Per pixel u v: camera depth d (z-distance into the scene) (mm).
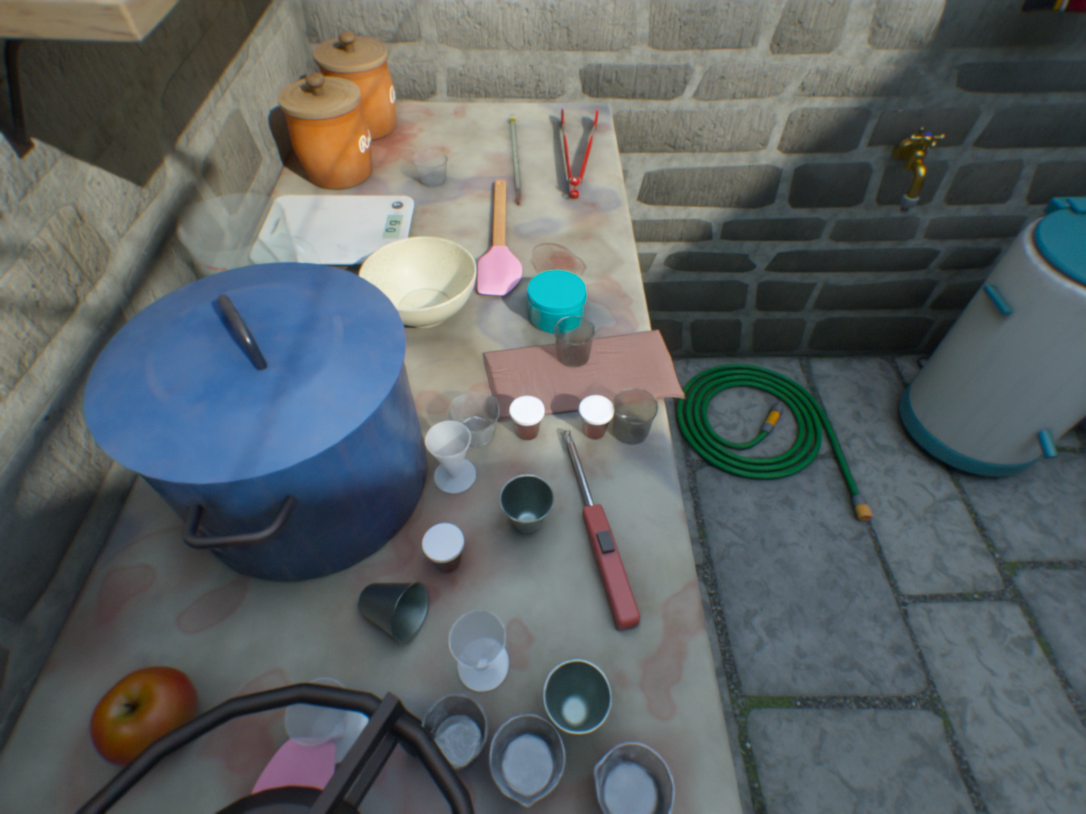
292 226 938
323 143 965
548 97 1293
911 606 1422
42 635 555
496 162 1098
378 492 564
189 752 510
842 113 1336
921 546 1517
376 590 561
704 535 1529
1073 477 1649
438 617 581
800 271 1665
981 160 1434
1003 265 1375
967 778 1213
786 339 1862
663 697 540
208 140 841
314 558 572
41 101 559
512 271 887
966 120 1358
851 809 1173
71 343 590
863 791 1192
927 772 1215
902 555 1502
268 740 516
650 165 1417
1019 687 1316
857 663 1339
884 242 1601
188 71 794
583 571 612
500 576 607
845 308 1771
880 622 1396
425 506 656
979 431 1523
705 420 1729
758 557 1489
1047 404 1396
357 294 569
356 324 538
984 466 1585
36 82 555
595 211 1007
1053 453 1439
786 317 1796
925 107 1335
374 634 571
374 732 403
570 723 525
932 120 1355
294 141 983
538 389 759
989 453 1553
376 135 1133
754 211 1518
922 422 1646
